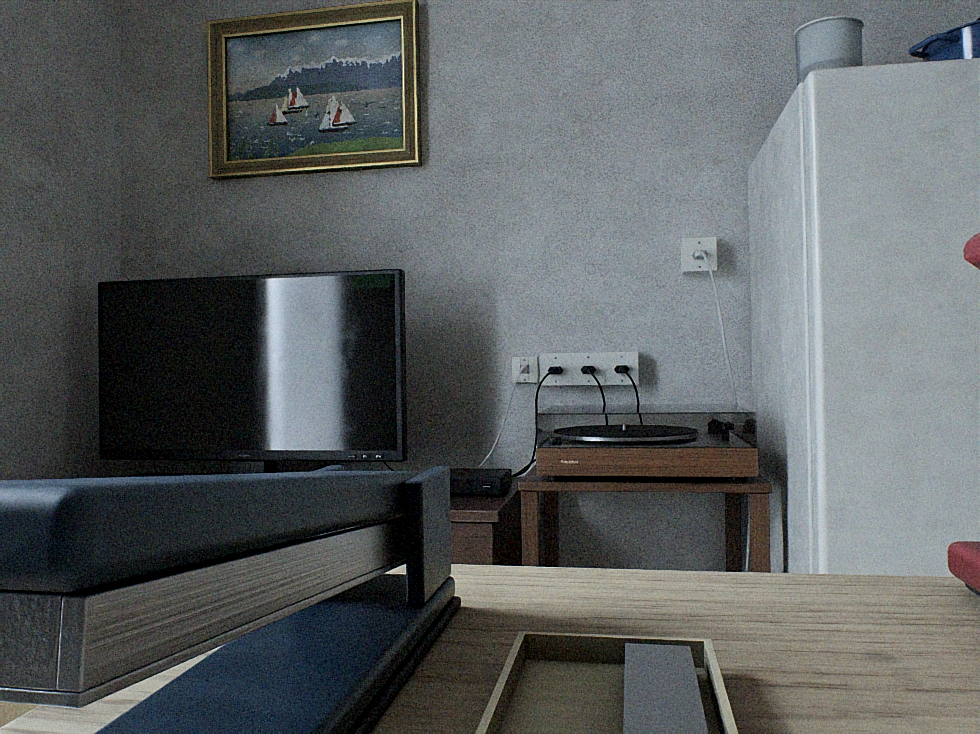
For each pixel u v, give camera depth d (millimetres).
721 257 1723
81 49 1854
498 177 1816
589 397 1772
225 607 102
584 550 1770
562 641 160
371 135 1864
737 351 1714
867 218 1087
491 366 1814
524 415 1799
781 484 1372
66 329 1792
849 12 1679
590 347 1773
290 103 1901
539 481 1370
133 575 83
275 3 1923
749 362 1710
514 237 1807
